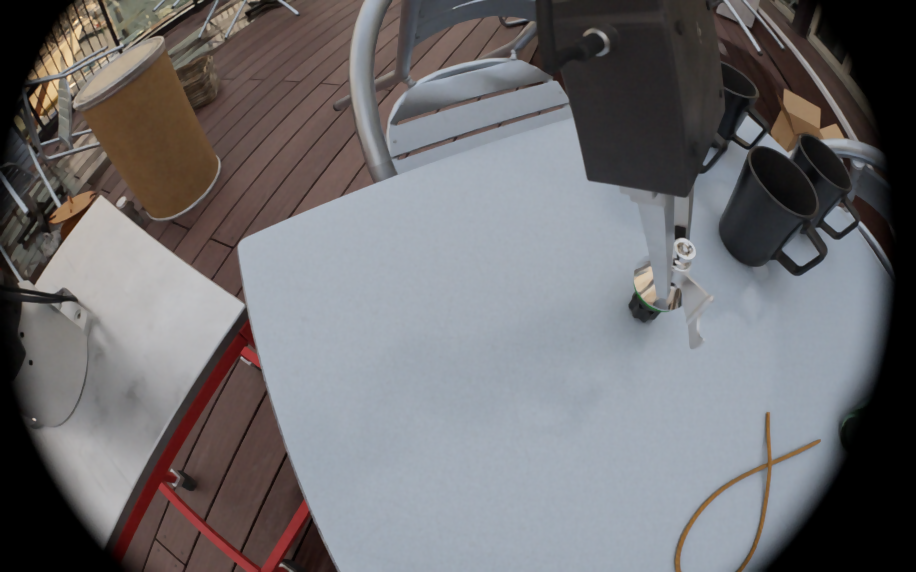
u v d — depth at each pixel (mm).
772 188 298
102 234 410
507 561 197
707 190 366
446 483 231
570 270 320
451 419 257
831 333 255
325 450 245
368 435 252
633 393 257
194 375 300
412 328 298
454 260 331
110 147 1033
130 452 251
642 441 235
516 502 221
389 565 198
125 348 314
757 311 282
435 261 331
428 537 209
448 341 290
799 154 286
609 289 307
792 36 2041
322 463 240
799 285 291
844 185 268
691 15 128
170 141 1180
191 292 351
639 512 205
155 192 1254
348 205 371
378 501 225
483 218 354
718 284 302
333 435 252
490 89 735
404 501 225
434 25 552
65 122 1456
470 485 230
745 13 2510
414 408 262
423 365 281
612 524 204
